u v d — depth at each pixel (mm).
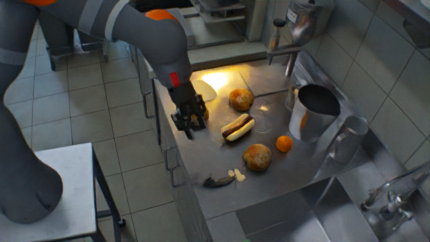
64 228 954
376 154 1090
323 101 1155
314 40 1341
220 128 1175
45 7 664
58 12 684
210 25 1835
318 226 1206
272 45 1228
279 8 1544
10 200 879
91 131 2208
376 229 936
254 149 1046
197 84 1315
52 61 2564
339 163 1104
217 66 1666
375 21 992
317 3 1102
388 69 990
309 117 1052
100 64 2715
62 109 2327
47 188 962
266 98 1303
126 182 1959
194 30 1786
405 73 926
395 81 973
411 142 958
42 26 2326
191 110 907
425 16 598
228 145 1125
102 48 2678
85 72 2629
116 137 2192
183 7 2086
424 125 895
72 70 2637
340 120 1250
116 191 1910
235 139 1146
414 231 933
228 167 1062
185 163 1060
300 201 1127
